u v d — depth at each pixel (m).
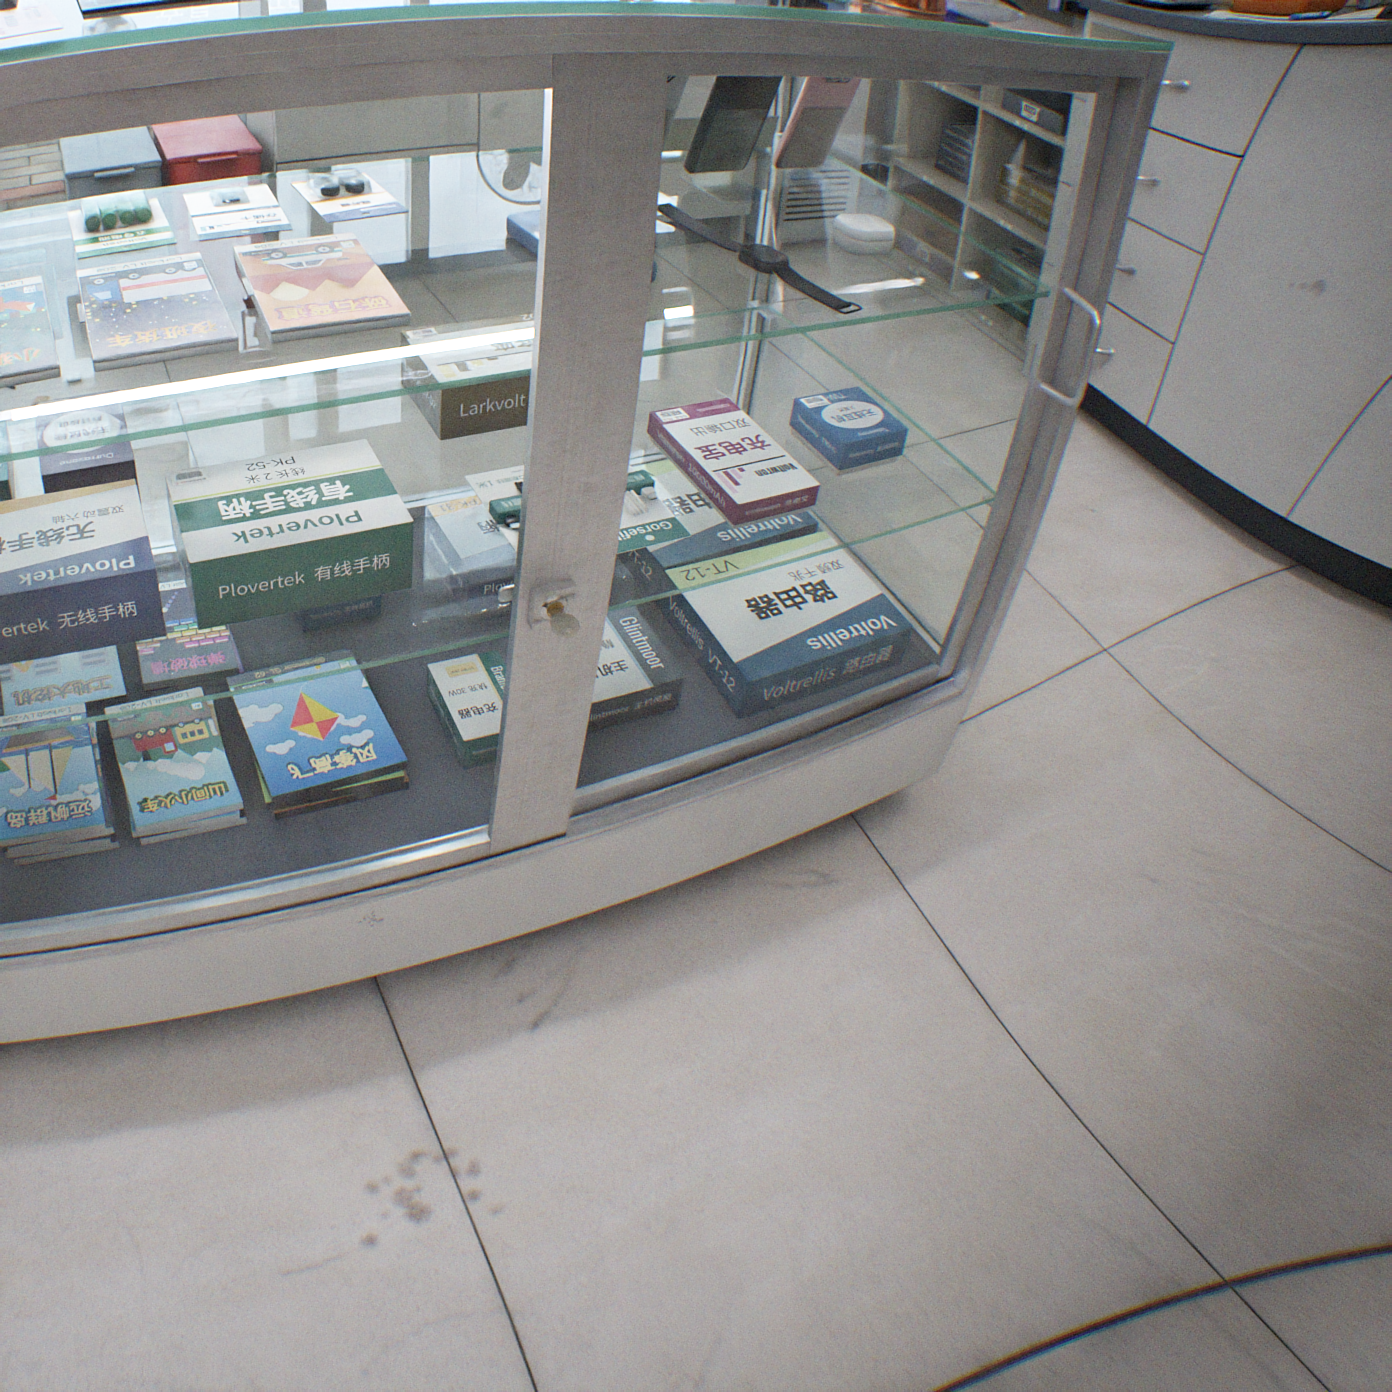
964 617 1.024
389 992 1.033
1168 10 1.521
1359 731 1.183
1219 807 1.089
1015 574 0.974
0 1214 0.798
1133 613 1.414
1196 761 1.153
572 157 0.612
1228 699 1.239
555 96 0.590
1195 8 1.557
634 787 0.980
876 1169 0.792
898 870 1.094
